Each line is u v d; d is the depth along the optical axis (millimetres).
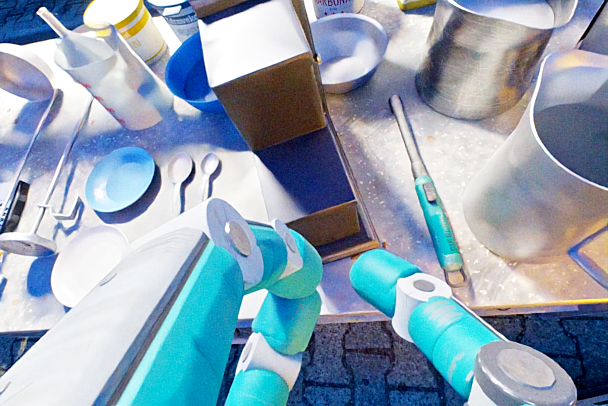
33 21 2363
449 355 76
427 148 431
